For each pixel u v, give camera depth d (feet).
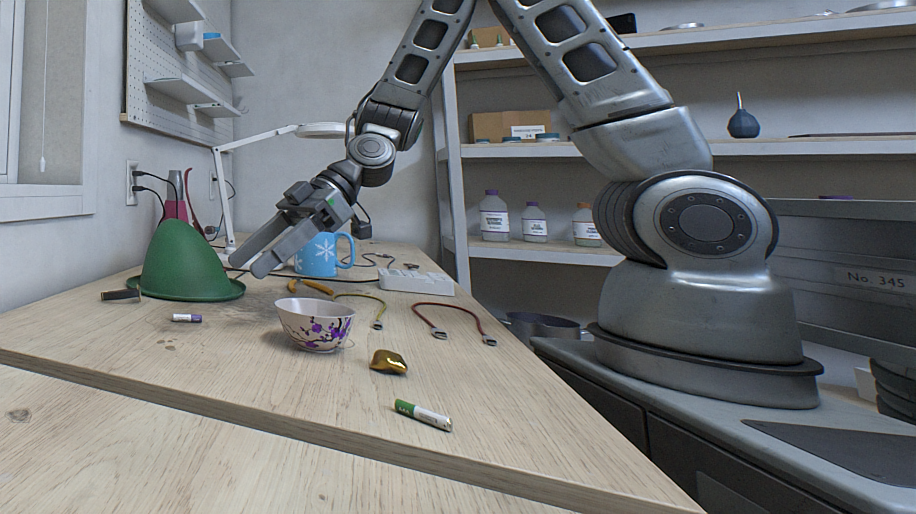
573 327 4.697
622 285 1.995
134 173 3.892
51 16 3.476
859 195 4.424
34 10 3.561
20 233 2.605
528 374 1.717
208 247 3.021
